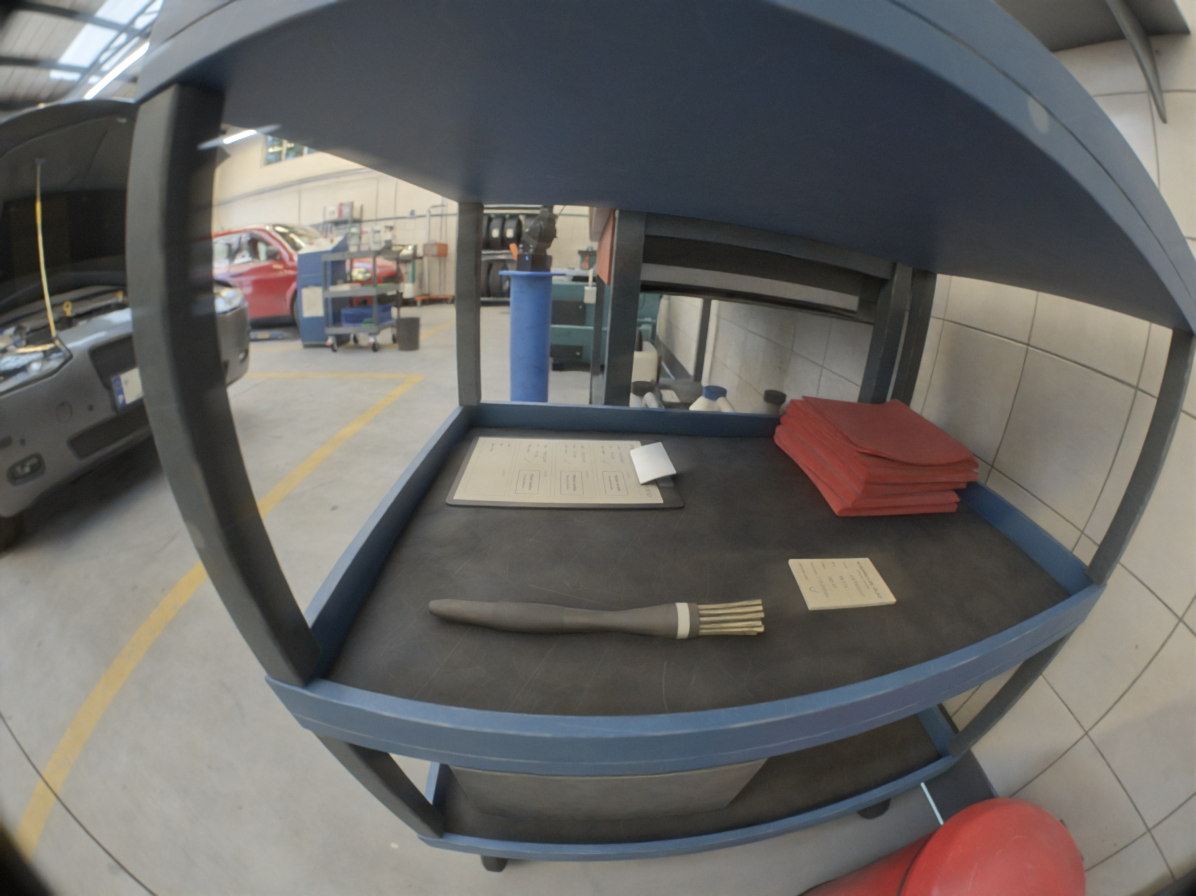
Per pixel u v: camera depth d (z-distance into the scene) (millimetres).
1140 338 221
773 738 176
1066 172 75
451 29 78
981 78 64
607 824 334
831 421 468
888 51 66
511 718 161
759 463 525
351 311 3104
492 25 79
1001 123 72
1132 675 166
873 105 100
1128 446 246
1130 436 243
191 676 461
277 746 431
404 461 1491
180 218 73
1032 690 318
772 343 1367
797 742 183
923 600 283
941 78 67
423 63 96
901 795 442
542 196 407
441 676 208
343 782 423
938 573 315
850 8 60
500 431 555
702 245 664
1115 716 165
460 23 75
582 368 2995
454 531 344
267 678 141
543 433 561
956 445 405
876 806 393
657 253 665
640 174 282
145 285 70
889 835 375
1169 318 126
